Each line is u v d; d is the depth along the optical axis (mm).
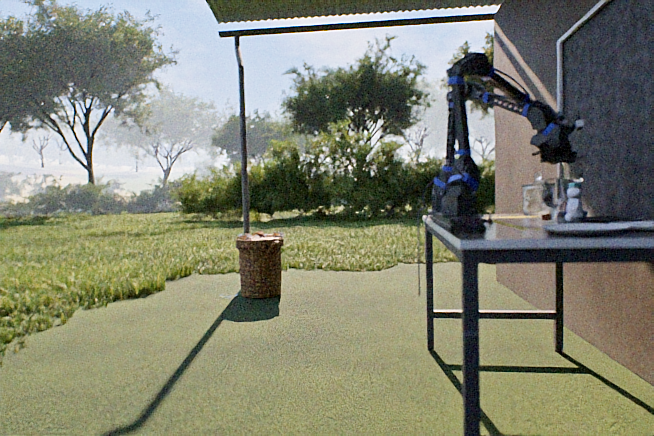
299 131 26490
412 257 6398
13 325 3331
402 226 12327
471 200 1621
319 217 18432
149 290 4451
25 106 26495
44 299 4043
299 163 17262
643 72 1710
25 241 11089
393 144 15636
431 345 2636
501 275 4473
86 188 30455
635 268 2196
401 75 23990
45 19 26487
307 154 16521
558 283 2524
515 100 1772
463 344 1235
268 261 4114
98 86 30164
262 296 4120
